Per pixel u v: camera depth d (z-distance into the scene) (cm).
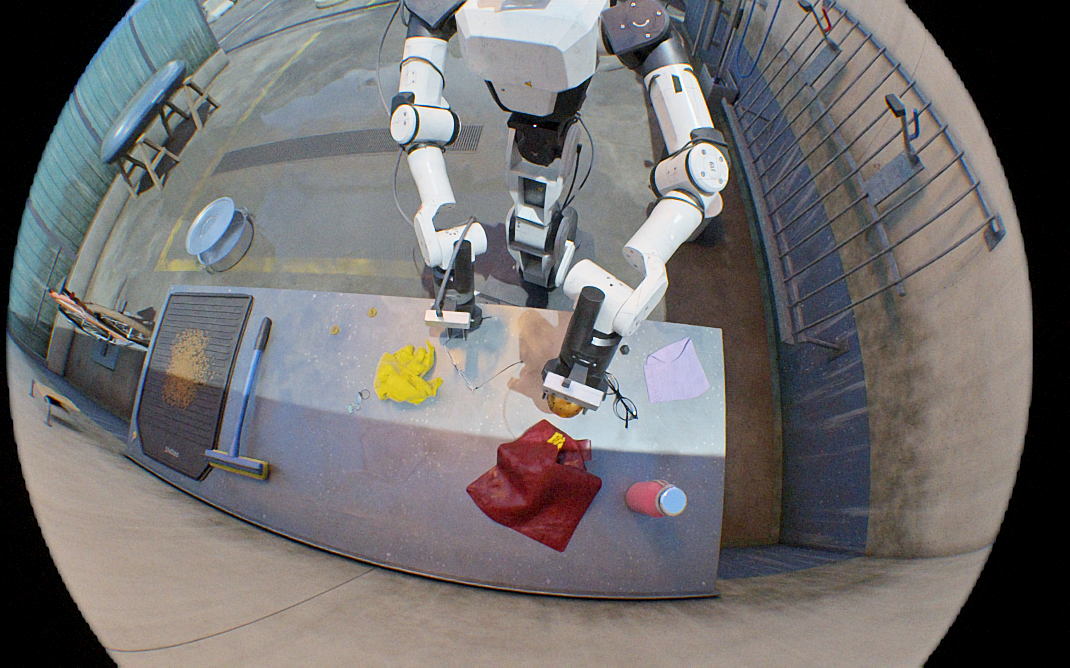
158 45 190.0
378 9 327.7
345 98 252.8
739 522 143.7
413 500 81.1
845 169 108.2
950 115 38.6
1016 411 23.7
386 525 79.1
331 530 78.5
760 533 140.9
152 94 180.4
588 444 82.3
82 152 149.2
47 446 34.0
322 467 83.8
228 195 224.0
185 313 100.3
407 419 87.5
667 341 92.1
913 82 49.7
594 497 77.2
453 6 53.6
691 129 51.0
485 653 41.6
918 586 35.1
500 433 85.9
